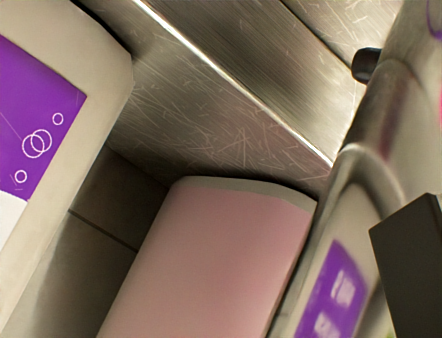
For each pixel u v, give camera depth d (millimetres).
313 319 179
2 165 286
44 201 301
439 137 178
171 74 341
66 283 490
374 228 91
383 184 185
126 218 517
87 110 312
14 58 290
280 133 348
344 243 185
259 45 329
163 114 394
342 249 185
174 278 411
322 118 354
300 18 345
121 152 497
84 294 498
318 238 201
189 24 306
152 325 402
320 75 353
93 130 316
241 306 377
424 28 210
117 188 513
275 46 335
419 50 205
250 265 385
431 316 80
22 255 297
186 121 389
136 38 322
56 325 486
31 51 294
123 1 296
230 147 396
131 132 447
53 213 306
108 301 509
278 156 377
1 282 291
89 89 311
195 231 421
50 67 299
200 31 309
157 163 483
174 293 404
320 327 175
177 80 344
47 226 305
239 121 357
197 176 456
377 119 206
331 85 357
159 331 396
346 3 319
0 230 287
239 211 405
